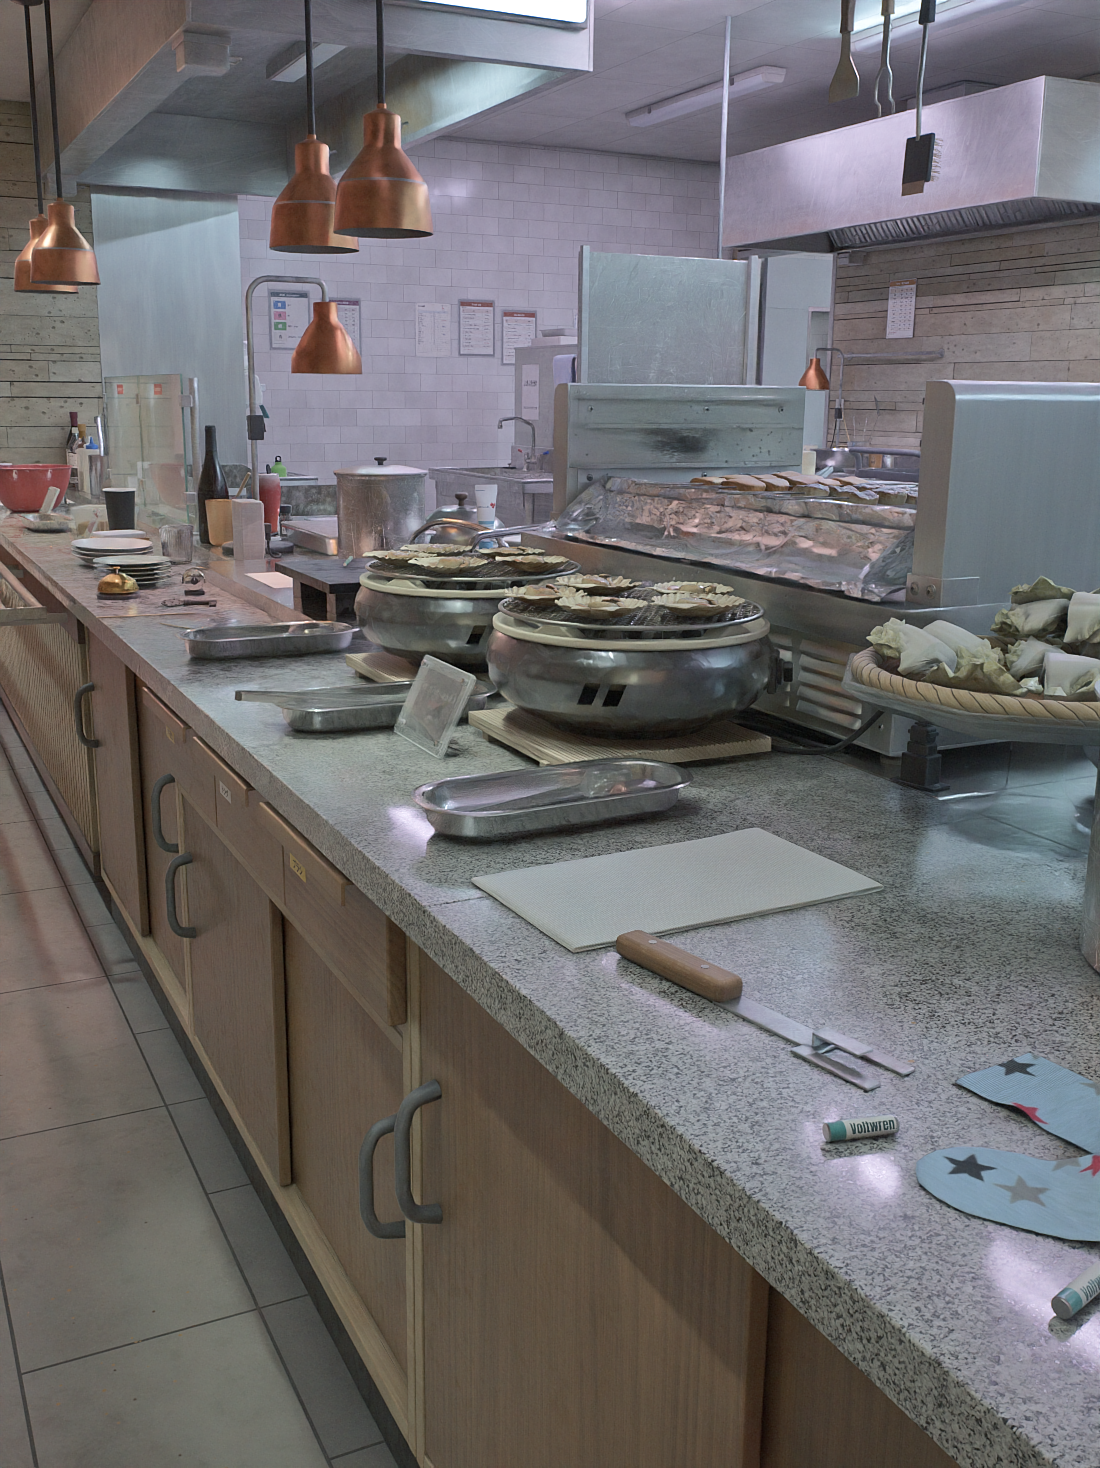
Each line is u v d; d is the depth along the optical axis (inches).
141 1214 81.03
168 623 98.08
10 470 181.86
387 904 47.62
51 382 224.88
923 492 59.28
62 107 184.61
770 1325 33.61
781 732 66.75
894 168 248.15
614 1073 33.56
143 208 225.01
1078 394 60.03
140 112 160.96
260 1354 69.34
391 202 97.14
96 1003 108.90
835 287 317.44
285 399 310.43
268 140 227.19
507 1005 39.00
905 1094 32.67
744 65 243.94
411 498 122.31
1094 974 39.62
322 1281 68.22
